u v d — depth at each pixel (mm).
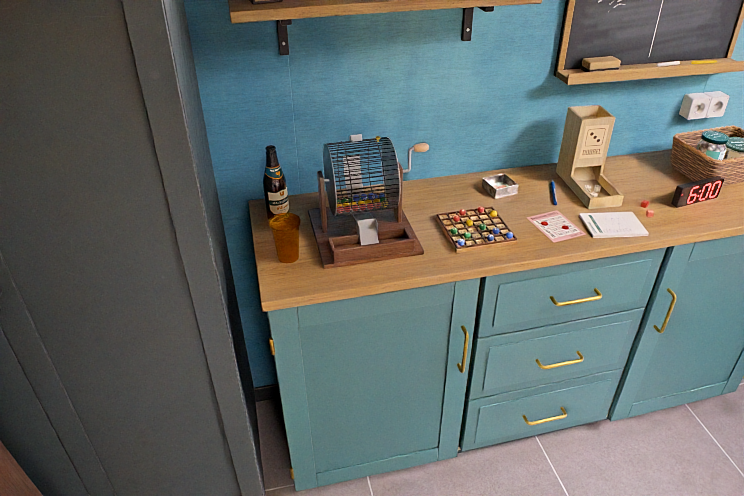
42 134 982
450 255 1436
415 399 1639
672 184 1718
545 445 1976
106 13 901
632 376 1823
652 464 1907
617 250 1467
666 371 1866
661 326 1710
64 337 1231
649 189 1694
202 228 1151
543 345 1630
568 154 1688
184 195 1102
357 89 1558
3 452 1220
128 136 1020
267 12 1233
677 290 1641
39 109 958
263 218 1577
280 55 1459
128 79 966
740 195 1666
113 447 1456
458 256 1433
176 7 1124
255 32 1413
